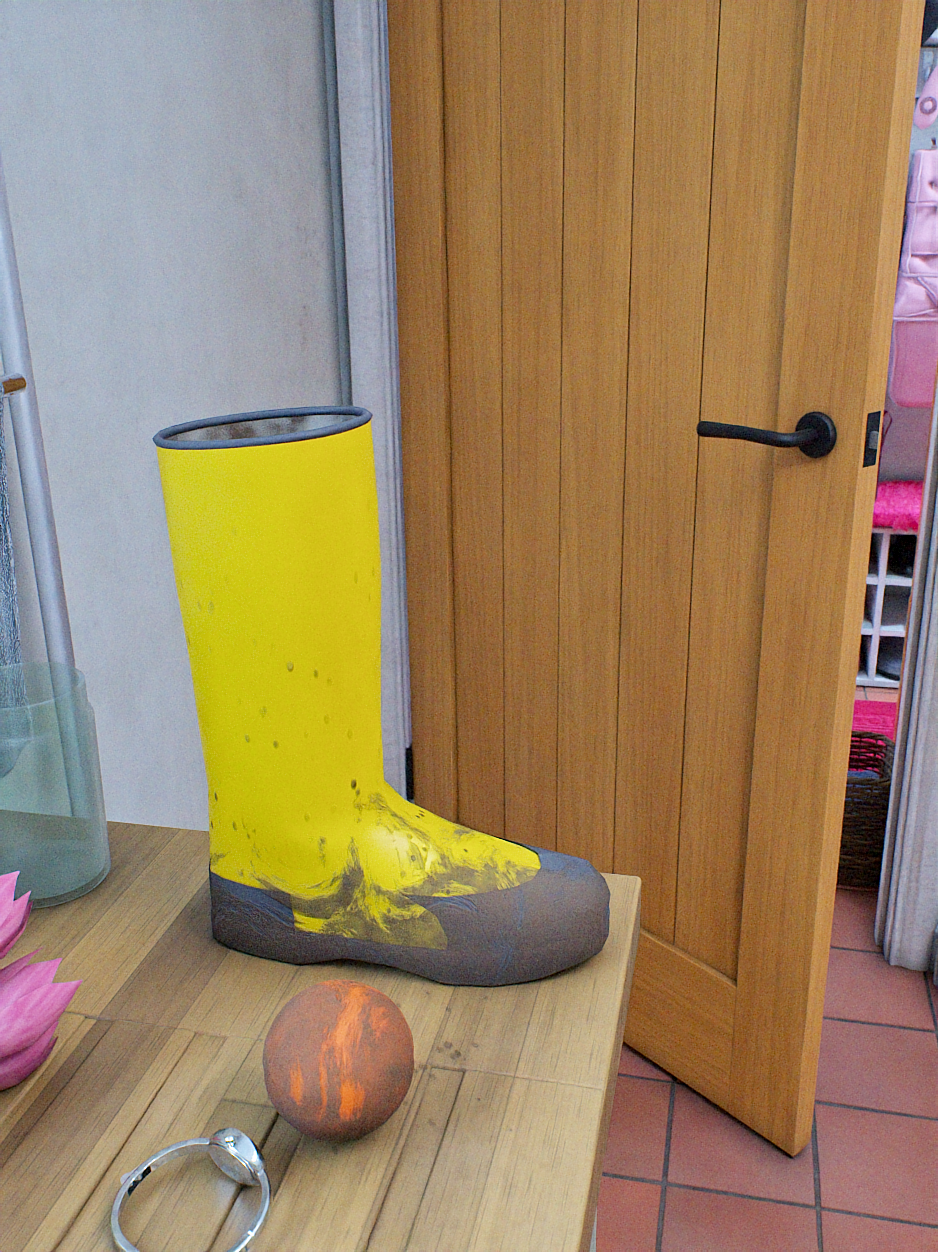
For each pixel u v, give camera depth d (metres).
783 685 1.472
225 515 0.513
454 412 1.855
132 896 0.663
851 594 1.380
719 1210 1.575
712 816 1.630
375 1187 0.467
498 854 0.595
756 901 1.588
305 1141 0.490
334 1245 0.441
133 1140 0.495
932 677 1.887
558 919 0.578
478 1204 0.458
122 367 1.263
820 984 1.570
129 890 0.669
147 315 1.308
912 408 3.246
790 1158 1.658
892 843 2.049
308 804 0.566
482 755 2.003
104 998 0.579
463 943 0.576
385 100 1.791
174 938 0.625
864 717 3.013
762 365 1.403
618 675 1.710
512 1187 0.466
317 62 1.759
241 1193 0.468
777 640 1.464
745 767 1.564
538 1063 0.532
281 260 1.671
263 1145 0.491
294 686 0.542
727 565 1.511
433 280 1.804
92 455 1.215
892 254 1.264
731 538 1.496
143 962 0.606
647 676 1.664
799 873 1.521
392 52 1.758
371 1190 0.465
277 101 1.623
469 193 1.717
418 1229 0.448
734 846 1.611
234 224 1.513
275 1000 0.576
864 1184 1.613
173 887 0.671
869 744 2.407
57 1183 0.471
